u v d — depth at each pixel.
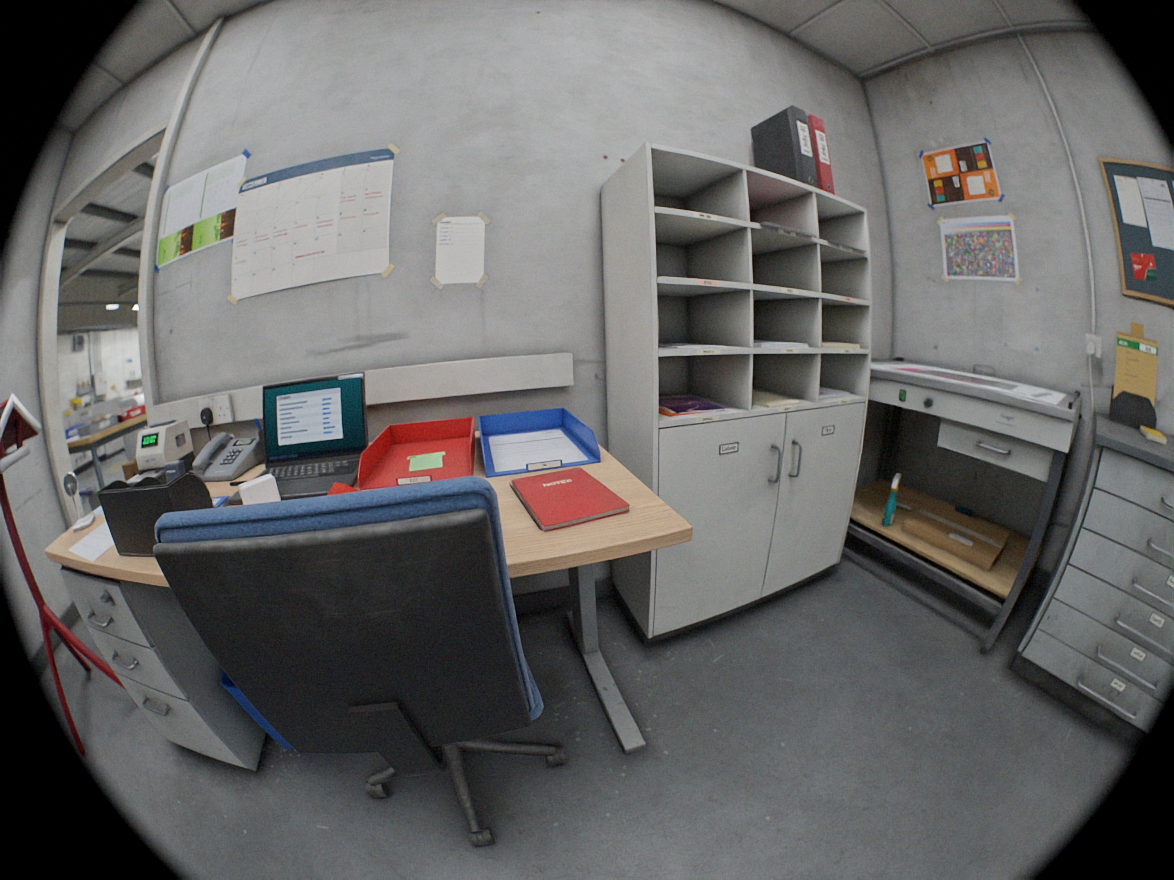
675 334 1.316
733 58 1.159
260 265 0.827
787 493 1.188
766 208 1.219
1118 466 0.344
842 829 0.411
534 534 0.560
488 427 1.100
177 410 0.749
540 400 1.233
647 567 1.087
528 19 0.890
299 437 0.803
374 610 0.311
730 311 1.085
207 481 0.668
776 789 0.590
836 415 1.200
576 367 1.249
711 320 1.186
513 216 1.080
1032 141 0.615
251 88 0.599
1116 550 0.309
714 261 1.121
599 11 0.951
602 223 1.156
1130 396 0.410
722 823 0.527
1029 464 0.696
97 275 2.228
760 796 0.582
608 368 1.246
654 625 1.124
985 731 0.462
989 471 1.251
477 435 1.117
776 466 1.143
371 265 0.969
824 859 0.346
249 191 0.741
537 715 0.523
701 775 0.679
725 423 1.041
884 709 0.729
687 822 0.545
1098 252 0.499
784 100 1.278
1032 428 0.665
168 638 0.358
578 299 1.204
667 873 0.409
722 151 1.245
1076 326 0.716
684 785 0.655
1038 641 0.519
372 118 0.841
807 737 0.726
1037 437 0.647
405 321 1.044
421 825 0.484
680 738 0.807
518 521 0.600
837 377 1.370
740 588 1.217
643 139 1.145
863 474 1.907
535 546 0.527
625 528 0.574
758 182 0.992
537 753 0.708
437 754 0.440
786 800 0.550
